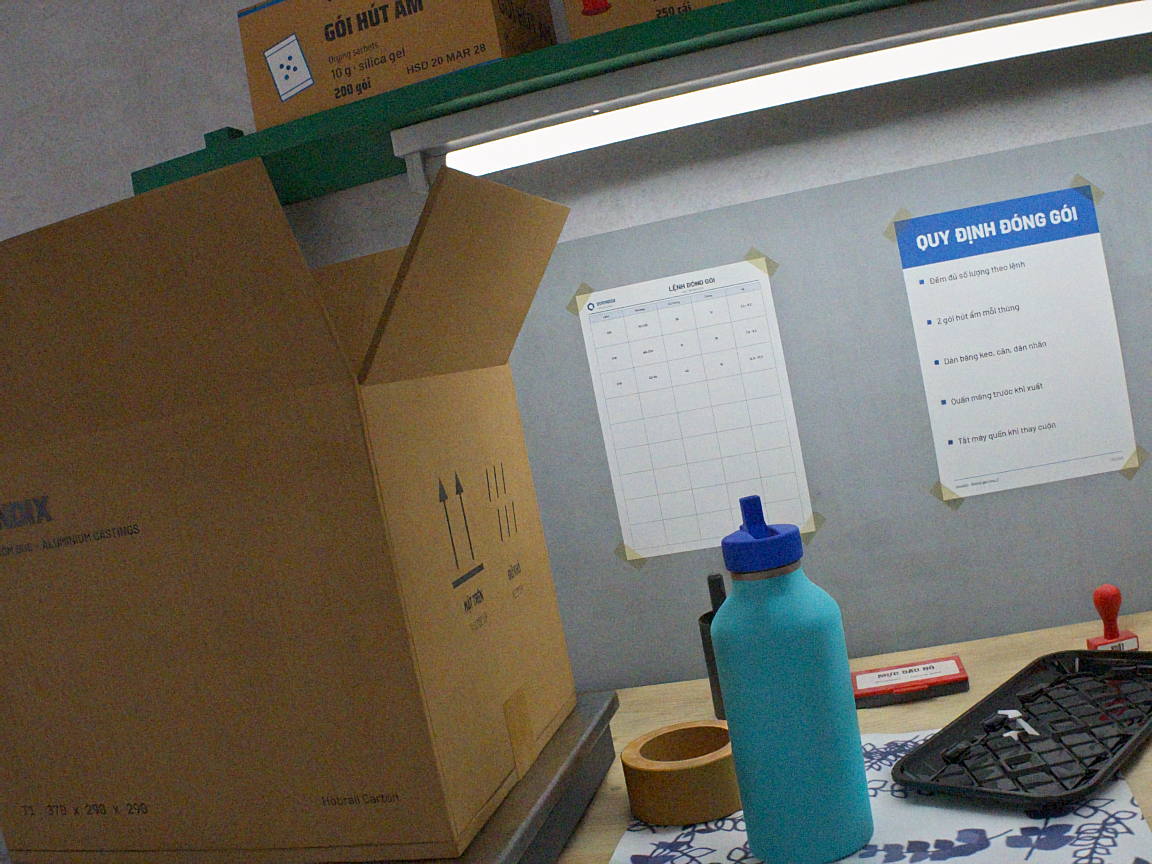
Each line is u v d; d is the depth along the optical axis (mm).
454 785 697
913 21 913
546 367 1256
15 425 724
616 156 1214
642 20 971
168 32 1335
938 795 796
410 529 707
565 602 1278
